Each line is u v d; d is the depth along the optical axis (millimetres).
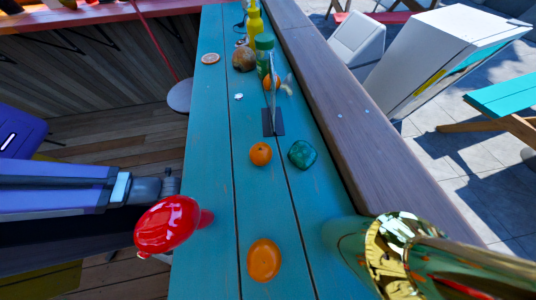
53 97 1497
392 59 1055
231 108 413
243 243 251
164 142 1490
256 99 428
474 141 1382
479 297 65
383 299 102
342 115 323
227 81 476
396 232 114
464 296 70
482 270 68
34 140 293
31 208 214
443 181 1206
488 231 1024
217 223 268
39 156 683
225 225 266
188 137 367
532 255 952
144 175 1316
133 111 1727
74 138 1553
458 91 1723
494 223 1046
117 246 588
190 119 397
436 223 215
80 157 1433
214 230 262
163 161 1381
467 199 1131
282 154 335
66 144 1517
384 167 260
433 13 889
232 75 489
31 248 383
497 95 1062
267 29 649
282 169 316
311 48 466
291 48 470
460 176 1226
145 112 1713
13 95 1405
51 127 1643
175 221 151
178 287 225
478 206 1104
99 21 809
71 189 250
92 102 1629
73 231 469
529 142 979
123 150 1457
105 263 1014
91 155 1440
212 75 493
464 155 1315
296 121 382
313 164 320
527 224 1038
